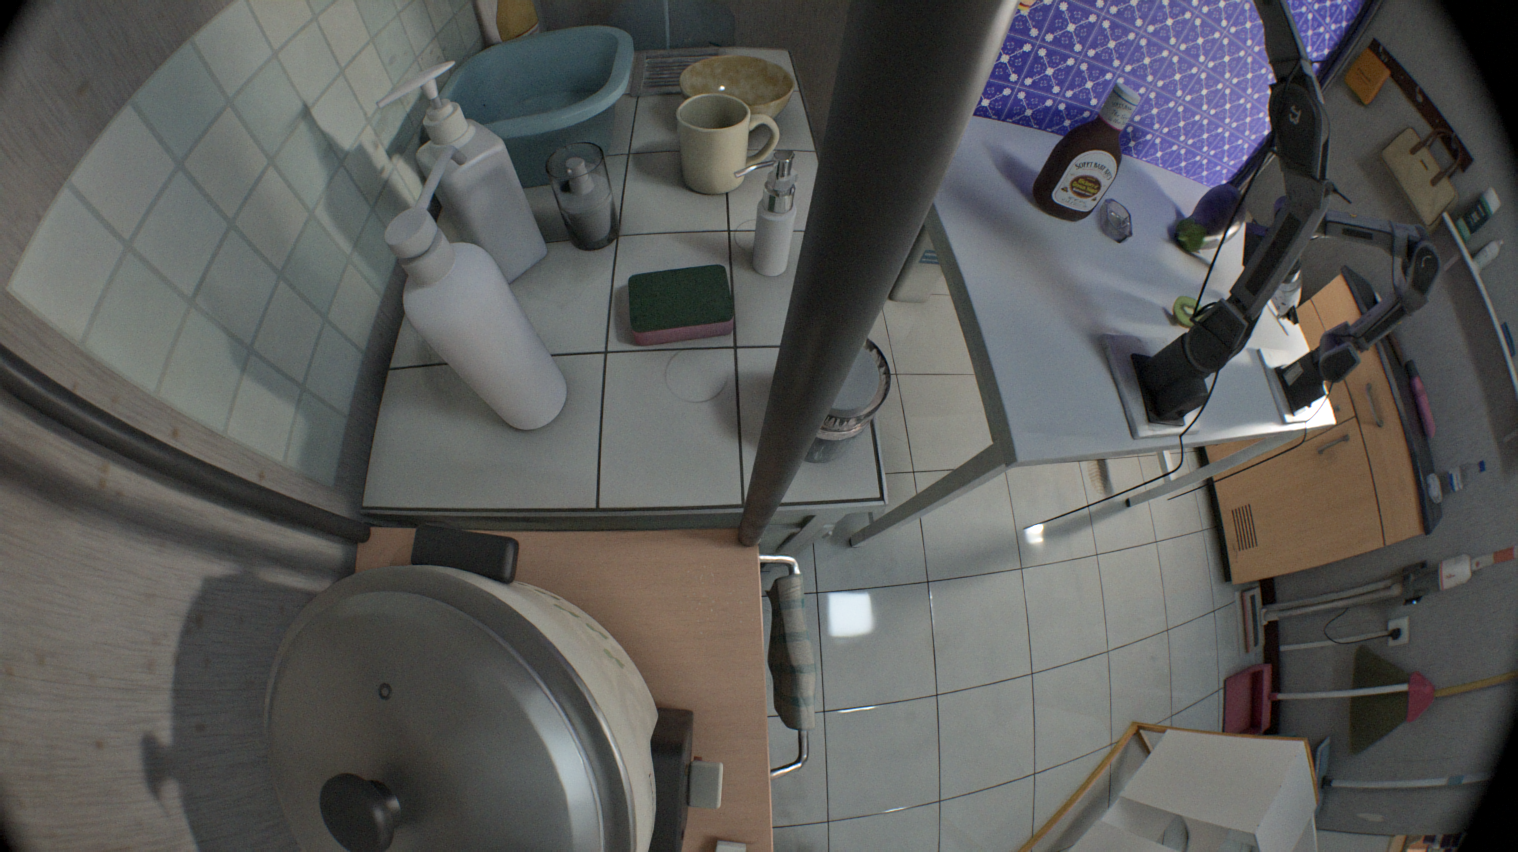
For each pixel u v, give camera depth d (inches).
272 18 7.26
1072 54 21.21
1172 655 42.33
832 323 3.56
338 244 14.26
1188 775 25.97
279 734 6.42
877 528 38.78
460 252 10.20
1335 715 23.76
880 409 52.73
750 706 13.69
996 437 20.86
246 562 9.87
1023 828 36.25
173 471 6.63
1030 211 24.18
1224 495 45.71
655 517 16.05
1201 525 48.32
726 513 15.84
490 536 10.25
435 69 10.74
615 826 7.12
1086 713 40.65
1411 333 17.40
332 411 14.70
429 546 10.05
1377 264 21.17
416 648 7.48
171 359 7.20
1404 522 16.17
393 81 15.32
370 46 12.93
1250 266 11.92
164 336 6.87
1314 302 28.54
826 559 46.93
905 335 56.27
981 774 38.94
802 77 40.54
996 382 19.96
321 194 12.73
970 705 41.68
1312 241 31.84
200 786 5.52
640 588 14.89
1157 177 27.87
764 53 26.20
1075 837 35.10
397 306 18.93
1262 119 19.60
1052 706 41.21
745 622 14.61
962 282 22.04
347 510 15.38
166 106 4.82
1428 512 12.70
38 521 2.69
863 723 41.27
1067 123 26.83
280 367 11.82
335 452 14.84
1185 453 52.07
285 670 7.06
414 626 7.70
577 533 15.43
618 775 7.50
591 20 33.07
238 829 6.11
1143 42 18.43
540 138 17.75
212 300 8.53
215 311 8.71
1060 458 18.95
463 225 15.36
